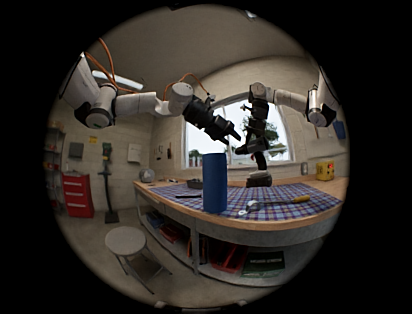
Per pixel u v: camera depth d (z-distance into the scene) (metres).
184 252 0.569
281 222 0.154
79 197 0.497
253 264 0.218
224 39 0.450
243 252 0.451
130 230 0.399
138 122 2.188
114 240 0.223
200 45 0.630
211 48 0.681
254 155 0.359
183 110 0.252
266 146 0.302
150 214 1.127
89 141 1.020
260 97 0.247
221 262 0.370
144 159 2.319
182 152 1.538
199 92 1.393
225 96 1.064
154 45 0.497
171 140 1.718
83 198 0.579
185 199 0.567
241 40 0.379
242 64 0.833
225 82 1.061
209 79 1.269
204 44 0.606
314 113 0.066
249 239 0.236
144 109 0.207
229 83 1.018
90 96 0.063
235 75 0.943
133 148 1.947
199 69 1.182
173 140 1.675
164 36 0.366
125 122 1.853
